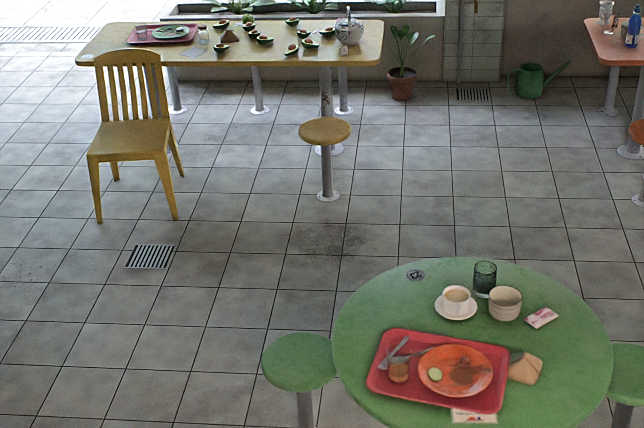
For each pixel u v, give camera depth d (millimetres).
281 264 4320
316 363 3054
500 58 5963
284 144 5415
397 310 2817
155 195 4955
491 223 4546
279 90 6118
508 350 2629
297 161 5220
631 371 2949
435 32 5923
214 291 4156
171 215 4763
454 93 5939
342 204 4777
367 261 4307
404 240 4449
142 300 4123
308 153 5300
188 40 4937
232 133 5579
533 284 2900
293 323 3925
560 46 5968
